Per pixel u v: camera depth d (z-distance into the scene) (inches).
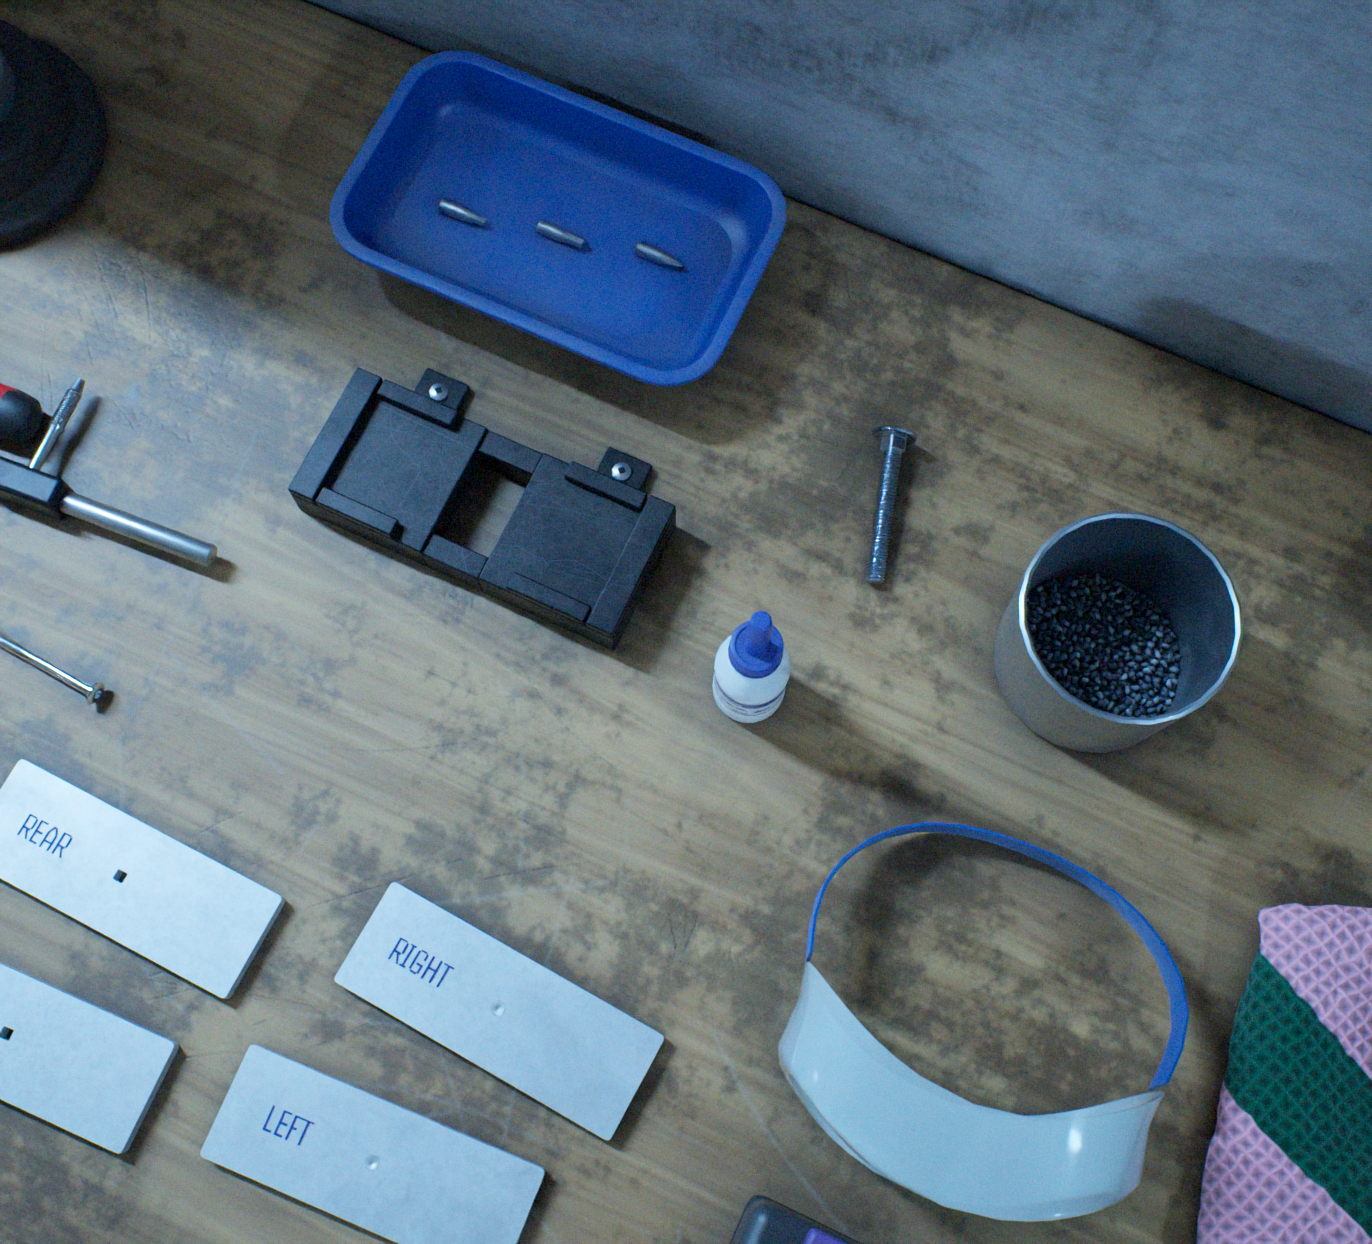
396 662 29.60
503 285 31.23
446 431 30.02
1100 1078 27.48
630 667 29.59
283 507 30.49
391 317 31.67
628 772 29.01
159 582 30.04
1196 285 29.55
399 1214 26.50
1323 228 26.61
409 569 30.13
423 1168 26.71
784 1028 27.70
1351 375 29.96
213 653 29.64
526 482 30.46
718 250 31.47
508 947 27.78
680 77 30.78
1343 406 30.98
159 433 30.93
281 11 33.76
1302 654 29.71
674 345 30.86
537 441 30.91
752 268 30.17
